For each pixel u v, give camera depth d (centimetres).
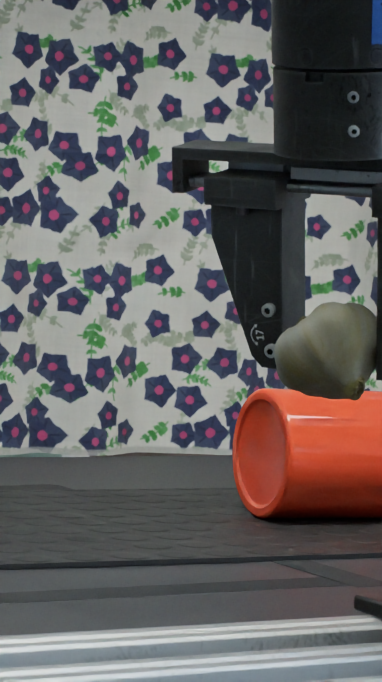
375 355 82.3
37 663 64.8
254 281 83.8
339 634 70.8
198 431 146.6
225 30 143.5
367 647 67.6
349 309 81.5
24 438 140.4
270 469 110.5
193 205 144.4
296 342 81.4
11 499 113.7
